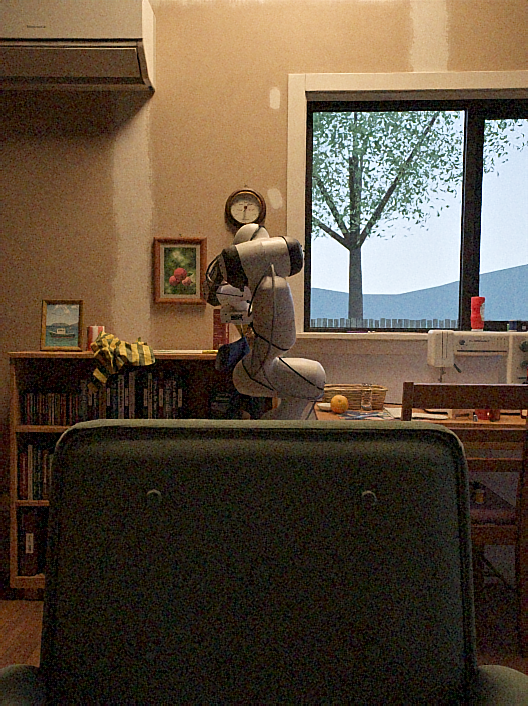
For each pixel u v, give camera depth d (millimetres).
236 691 823
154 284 2492
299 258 1533
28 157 2506
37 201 2513
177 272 2495
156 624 827
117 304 2519
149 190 2493
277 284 1482
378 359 2488
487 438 1914
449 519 866
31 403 2313
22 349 2542
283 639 832
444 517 863
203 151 2478
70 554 850
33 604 2273
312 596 836
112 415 2293
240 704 818
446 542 858
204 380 2501
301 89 2437
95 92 2484
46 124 2497
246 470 862
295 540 848
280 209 2476
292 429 897
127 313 2519
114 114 2485
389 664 822
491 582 2499
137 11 2252
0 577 2511
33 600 2305
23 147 2505
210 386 2501
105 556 836
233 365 2101
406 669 822
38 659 1907
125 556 835
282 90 2455
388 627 827
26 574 2306
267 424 894
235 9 2448
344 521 851
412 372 2485
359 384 2409
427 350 2264
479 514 1994
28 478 2291
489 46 2418
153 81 2422
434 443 891
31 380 2411
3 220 2522
